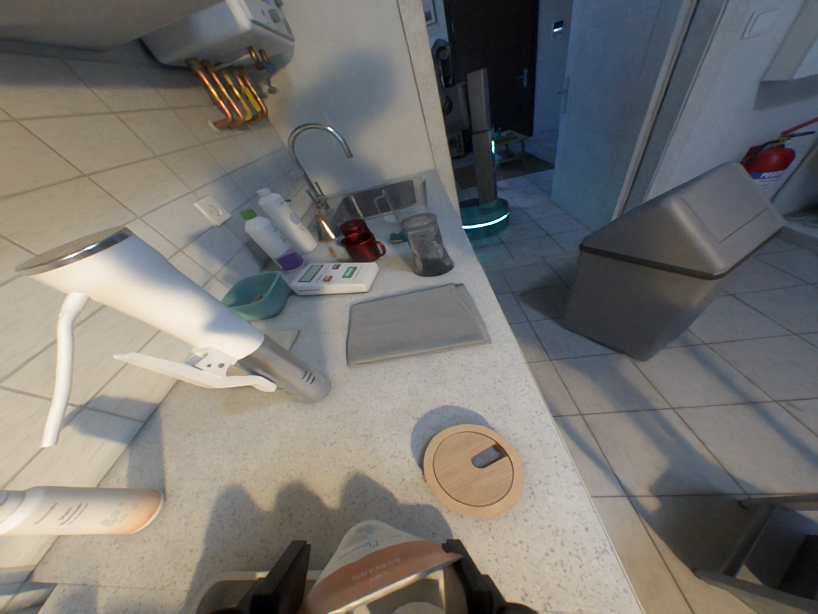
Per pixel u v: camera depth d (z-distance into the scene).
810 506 0.588
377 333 0.493
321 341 0.525
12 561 0.313
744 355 1.076
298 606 0.093
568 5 3.428
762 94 1.110
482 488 0.268
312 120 1.176
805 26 0.920
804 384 0.954
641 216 0.761
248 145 0.976
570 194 2.155
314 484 0.324
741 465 0.832
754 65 1.038
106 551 0.322
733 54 1.013
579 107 1.752
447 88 1.564
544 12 3.475
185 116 0.732
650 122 1.303
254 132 1.036
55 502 0.268
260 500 0.325
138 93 0.618
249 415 0.428
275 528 0.298
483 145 1.800
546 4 3.420
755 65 1.038
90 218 0.470
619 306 1.031
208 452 0.394
